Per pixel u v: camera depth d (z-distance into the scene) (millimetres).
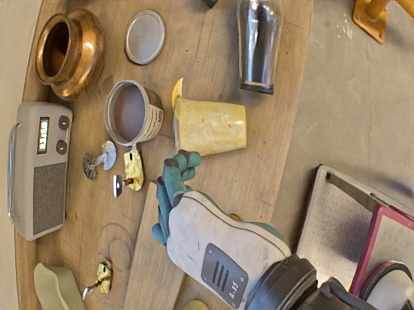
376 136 1042
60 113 545
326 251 1079
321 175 1063
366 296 389
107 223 599
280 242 176
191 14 475
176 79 501
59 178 582
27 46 537
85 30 451
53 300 671
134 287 566
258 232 181
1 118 523
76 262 658
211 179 495
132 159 552
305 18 393
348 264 1034
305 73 1173
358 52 1031
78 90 487
